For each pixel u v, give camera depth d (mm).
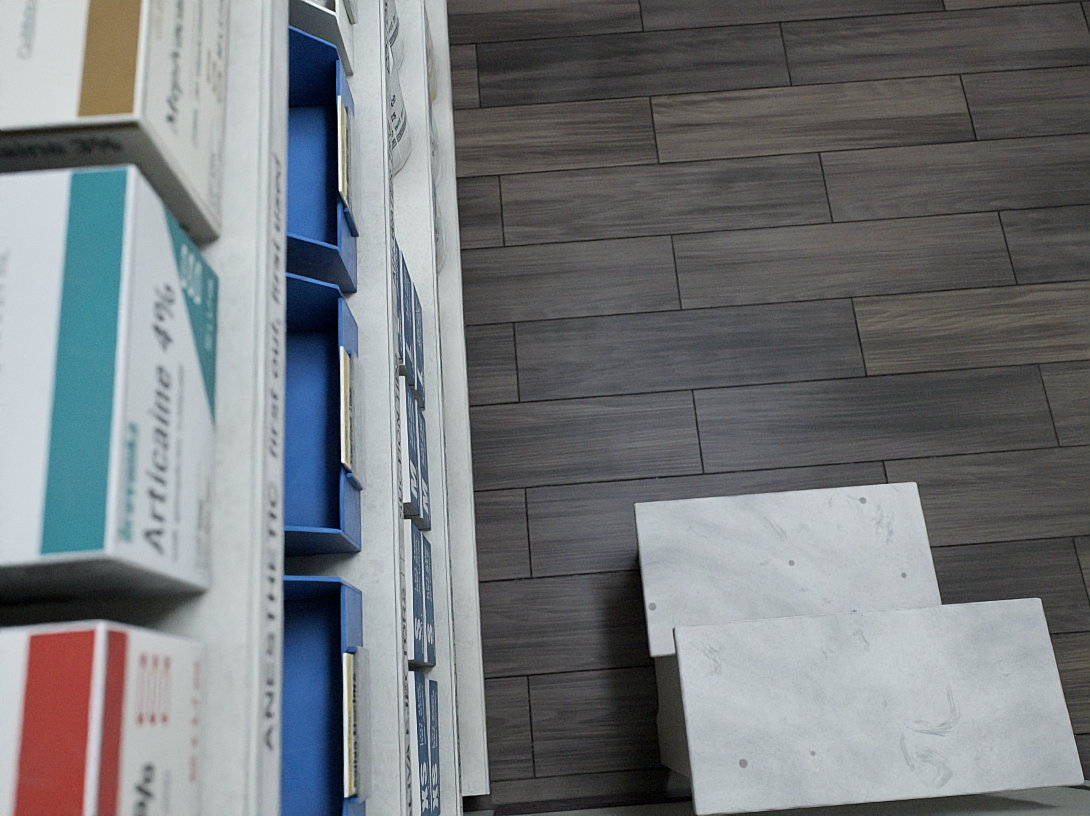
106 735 224
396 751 578
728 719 951
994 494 1530
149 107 281
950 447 1556
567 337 1625
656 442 1564
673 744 1249
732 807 926
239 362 328
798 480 1541
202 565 295
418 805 763
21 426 243
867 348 1612
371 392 653
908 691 958
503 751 1414
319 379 652
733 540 1260
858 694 958
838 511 1271
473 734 1327
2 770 217
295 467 632
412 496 858
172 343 286
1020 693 956
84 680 223
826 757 939
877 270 1659
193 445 297
